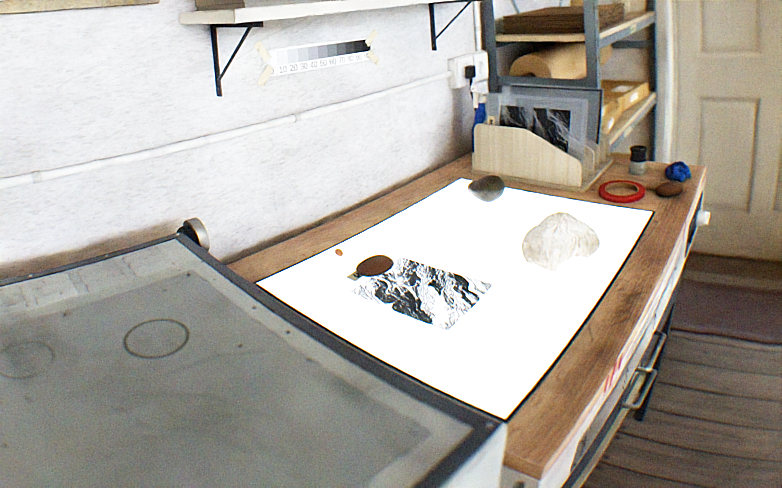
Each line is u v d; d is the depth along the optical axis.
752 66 1.714
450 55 1.486
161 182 0.863
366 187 1.221
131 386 0.386
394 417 0.345
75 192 0.753
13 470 0.241
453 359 0.563
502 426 0.314
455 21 1.512
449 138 1.470
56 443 0.288
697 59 1.913
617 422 0.915
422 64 1.391
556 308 0.634
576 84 1.356
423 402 0.361
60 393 0.358
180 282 0.602
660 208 0.873
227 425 0.341
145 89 0.857
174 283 0.599
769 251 1.578
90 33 0.795
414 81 1.350
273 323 0.510
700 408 0.962
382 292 0.757
